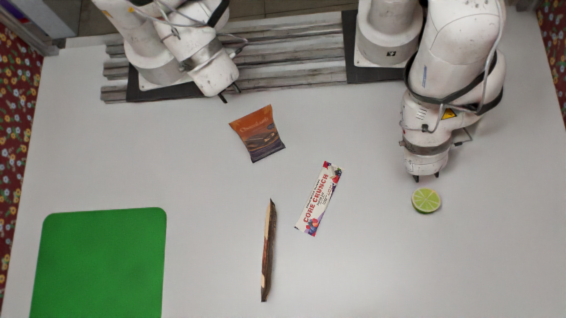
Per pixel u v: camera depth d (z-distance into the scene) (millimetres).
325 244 813
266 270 754
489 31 427
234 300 800
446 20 433
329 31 925
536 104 852
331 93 909
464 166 830
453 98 542
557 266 757
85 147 934
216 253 831
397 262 789
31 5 1791
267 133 762
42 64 1014
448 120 636
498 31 434
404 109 655
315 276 797
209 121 920
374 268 790
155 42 814
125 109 952
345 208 830
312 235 813
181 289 817
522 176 812
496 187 811
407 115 650
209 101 935
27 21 1983
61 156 934
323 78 888
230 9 1958
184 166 894
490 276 764
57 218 885
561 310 734
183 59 686
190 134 916
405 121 663
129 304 815
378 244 802
